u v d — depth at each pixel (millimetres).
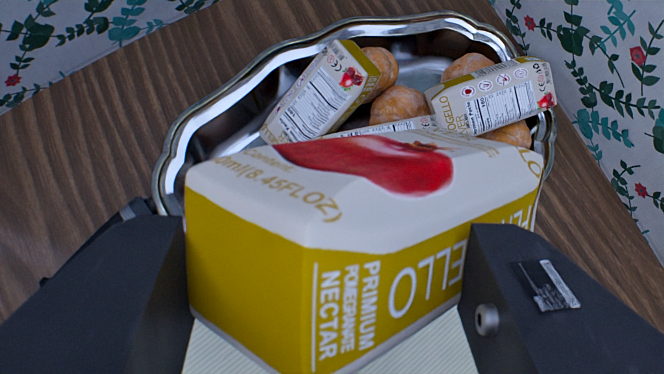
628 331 86
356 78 366
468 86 407
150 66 403
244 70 385
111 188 358
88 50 366
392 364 394
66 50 343
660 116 431
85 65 378
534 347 79
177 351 84
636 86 439
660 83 414
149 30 408
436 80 498
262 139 415
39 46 314
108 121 373
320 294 78
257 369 355
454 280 114
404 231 92
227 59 432
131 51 400
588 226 503
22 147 333
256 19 455
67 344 56
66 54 347
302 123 377
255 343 83
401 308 95
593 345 82
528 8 507
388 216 90
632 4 400
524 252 105
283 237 76
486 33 489
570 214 500
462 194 114
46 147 343
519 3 515
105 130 370
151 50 407
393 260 89
